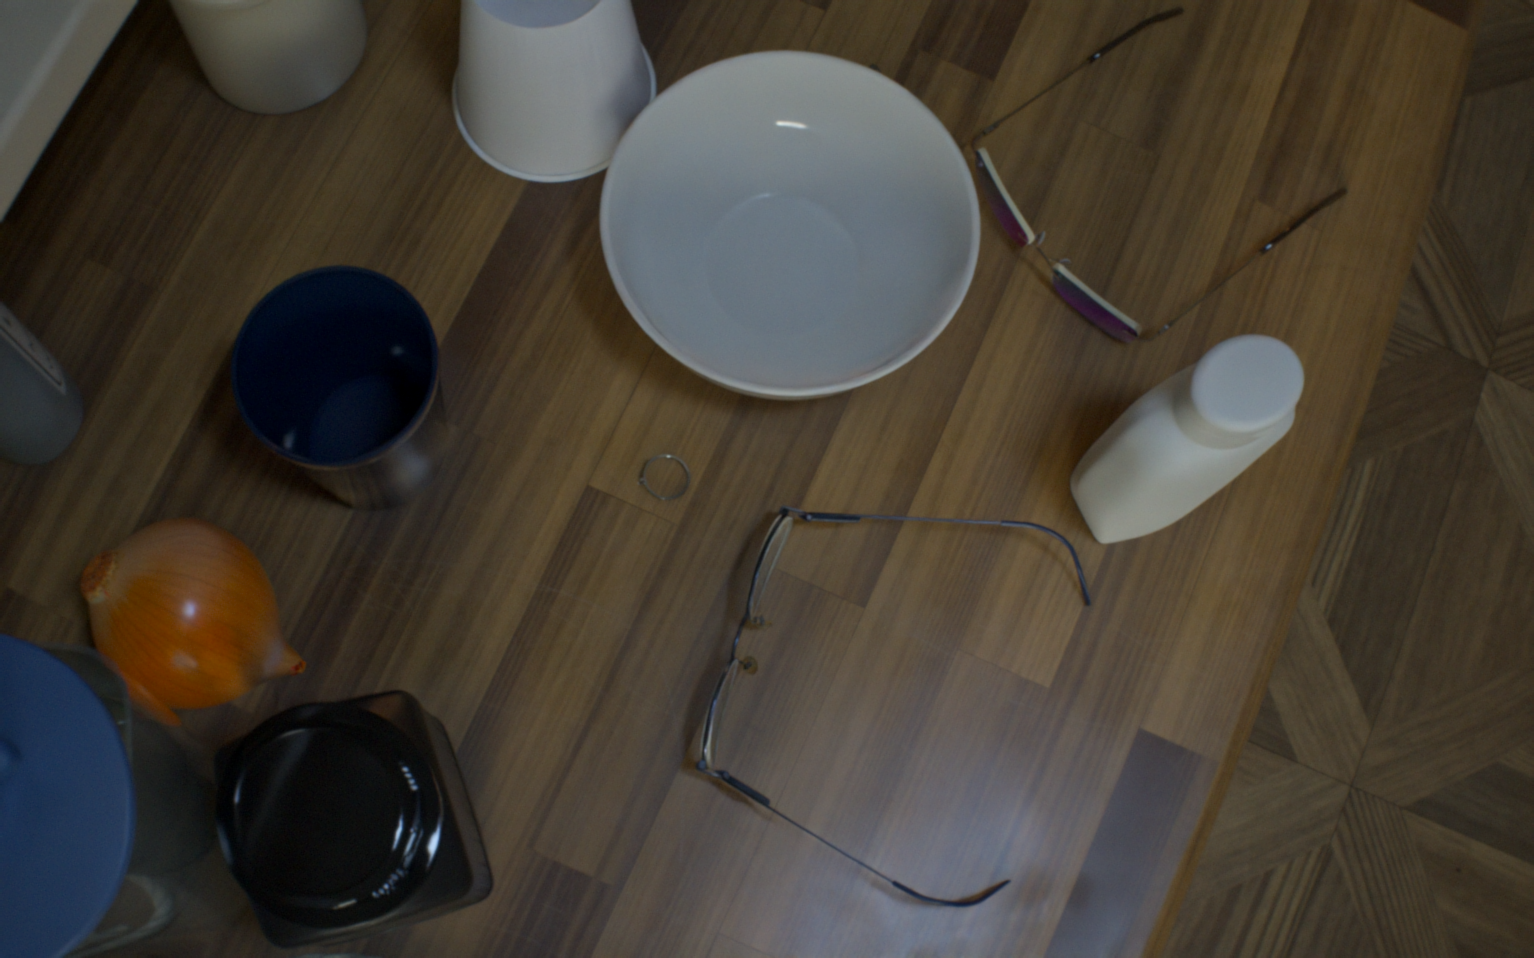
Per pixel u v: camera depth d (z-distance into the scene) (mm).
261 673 659
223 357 724
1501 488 1700
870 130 735
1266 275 763
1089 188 768
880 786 696
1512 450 1711
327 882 532
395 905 549
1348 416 749
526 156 738
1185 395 597
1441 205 1777
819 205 751
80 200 738
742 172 746
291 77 722
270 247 738
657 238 730
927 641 712
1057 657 714
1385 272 768
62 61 340
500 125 722
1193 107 782
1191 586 725
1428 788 1617
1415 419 1712
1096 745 705
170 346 724
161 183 743
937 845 691
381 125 755
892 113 720
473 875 580
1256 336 595
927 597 717
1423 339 1735
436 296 737
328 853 534
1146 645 717
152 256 734
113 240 735
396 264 739
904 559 720
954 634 714
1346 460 748
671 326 717
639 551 714
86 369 719
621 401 730
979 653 712
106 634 629
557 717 695
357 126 754
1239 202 771
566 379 731
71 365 719
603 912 677
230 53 695
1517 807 1617
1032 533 726
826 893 684
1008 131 772
